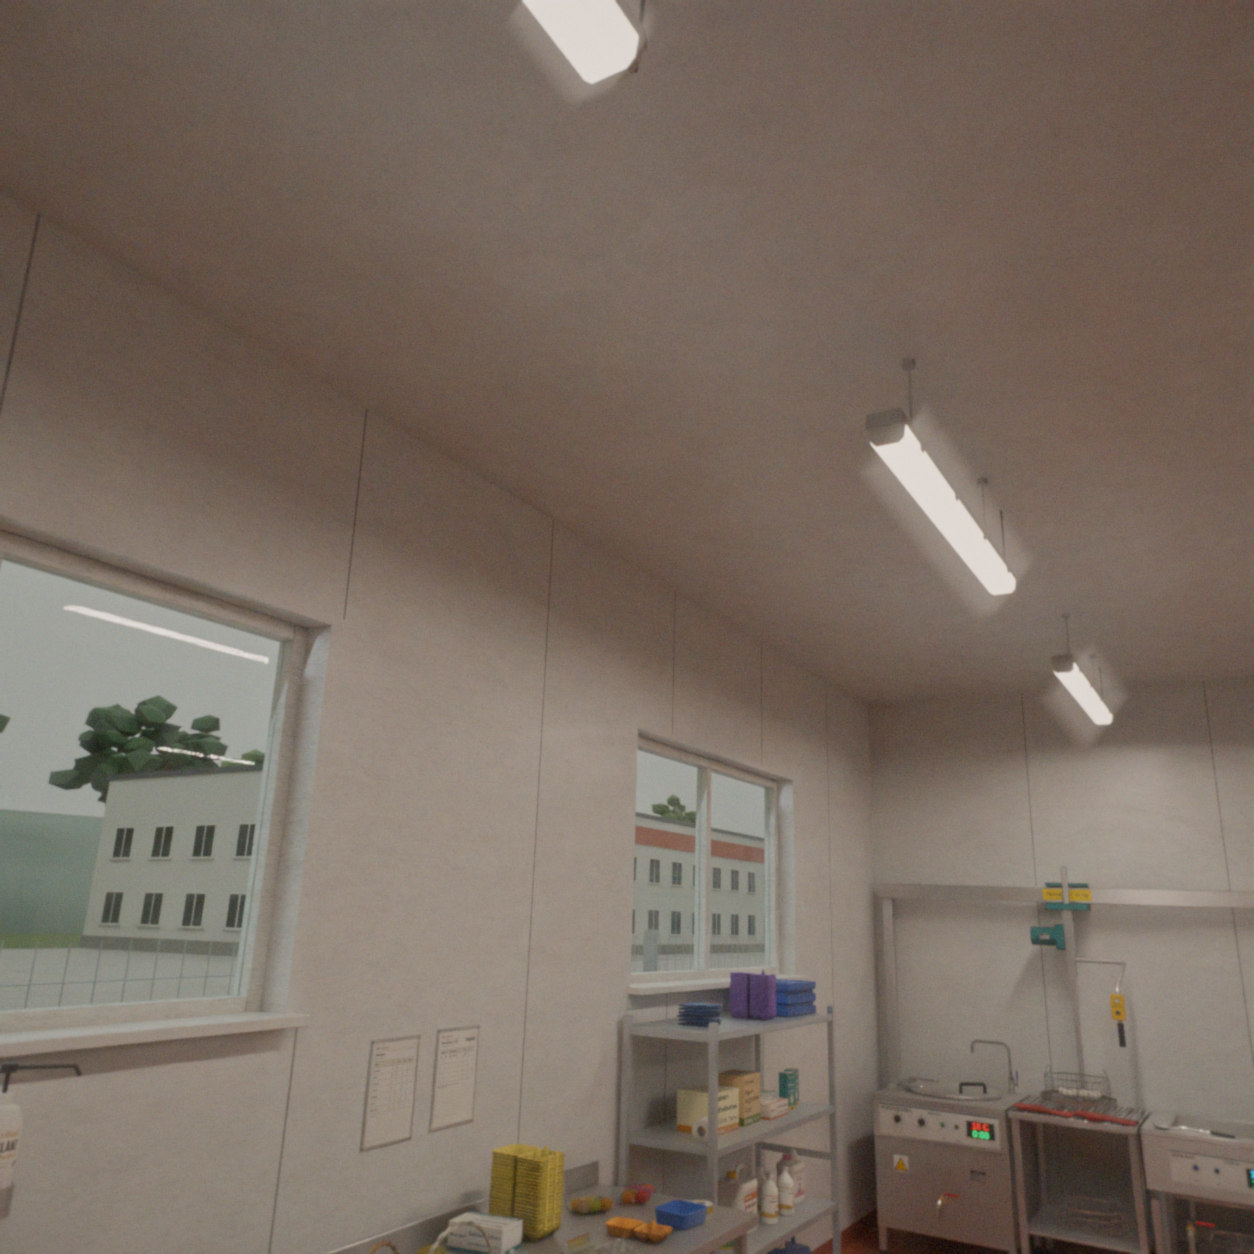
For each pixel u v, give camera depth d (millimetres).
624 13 1627
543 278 2857
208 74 2215
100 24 2108
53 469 2637
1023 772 7499
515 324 3082
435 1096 3558
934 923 7556
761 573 5199
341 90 2240
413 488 3800
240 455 3141
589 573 4797
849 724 7771
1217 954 6653
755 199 2521
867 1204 6968
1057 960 7097
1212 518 4345
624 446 3849
